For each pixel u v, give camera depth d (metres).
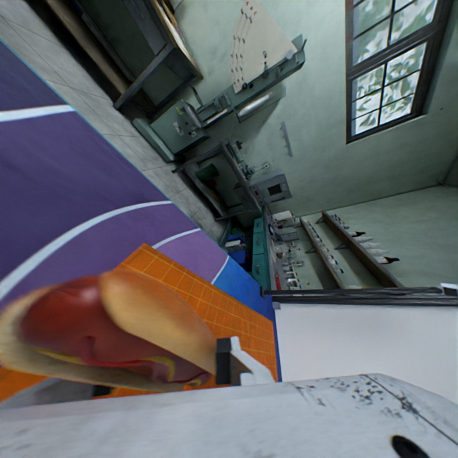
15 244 0.131
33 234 0.142
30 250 0.137
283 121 1.600
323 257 1.457
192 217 1.792
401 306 0.568
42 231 0.148
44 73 0.913
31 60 0.876
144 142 1.505
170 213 0.323
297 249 1.937
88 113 1.076
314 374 0.511
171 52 1.020
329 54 1.215
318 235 1.855
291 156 1.859
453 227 1.351
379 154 1.714
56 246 0.153
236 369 0.068
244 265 1.522
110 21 1.240
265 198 1.918
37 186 0.156
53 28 1.071
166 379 0.071
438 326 0.488
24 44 0.873
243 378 0.056
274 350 0.564
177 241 0.311
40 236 0.145
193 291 0.300
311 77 1.326
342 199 2.235
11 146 0.150
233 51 1.130
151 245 0.252
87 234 0.179
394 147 1.642
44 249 0.145
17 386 0.109
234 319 0.396
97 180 0.212
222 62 1.331
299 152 1.815
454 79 1.225
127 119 1.407
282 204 2.463
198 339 0.069
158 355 0.056
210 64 1.350
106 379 0.054
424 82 1.298
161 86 1.516
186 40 1.262
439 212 1.544
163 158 1.654
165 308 0.051
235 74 1.223
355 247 1.418
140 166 1.341
